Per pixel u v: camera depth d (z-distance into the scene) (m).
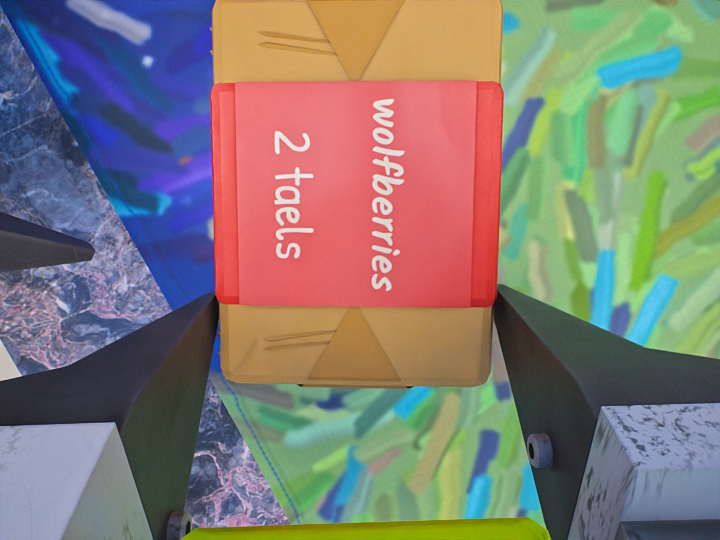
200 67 0.235
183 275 0.245
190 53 0.234
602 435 0.081
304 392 0.253
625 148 0.246
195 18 0.233
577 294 0.253
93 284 0.245
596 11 0.239
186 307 0.131
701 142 0.247
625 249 0.251
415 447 0.258
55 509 0.069
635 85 0.243
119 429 0.083
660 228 0.251
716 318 0.257
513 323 0.123
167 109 0.237
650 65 0.242
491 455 0.260
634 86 0.243
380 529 0.052
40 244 0.113
